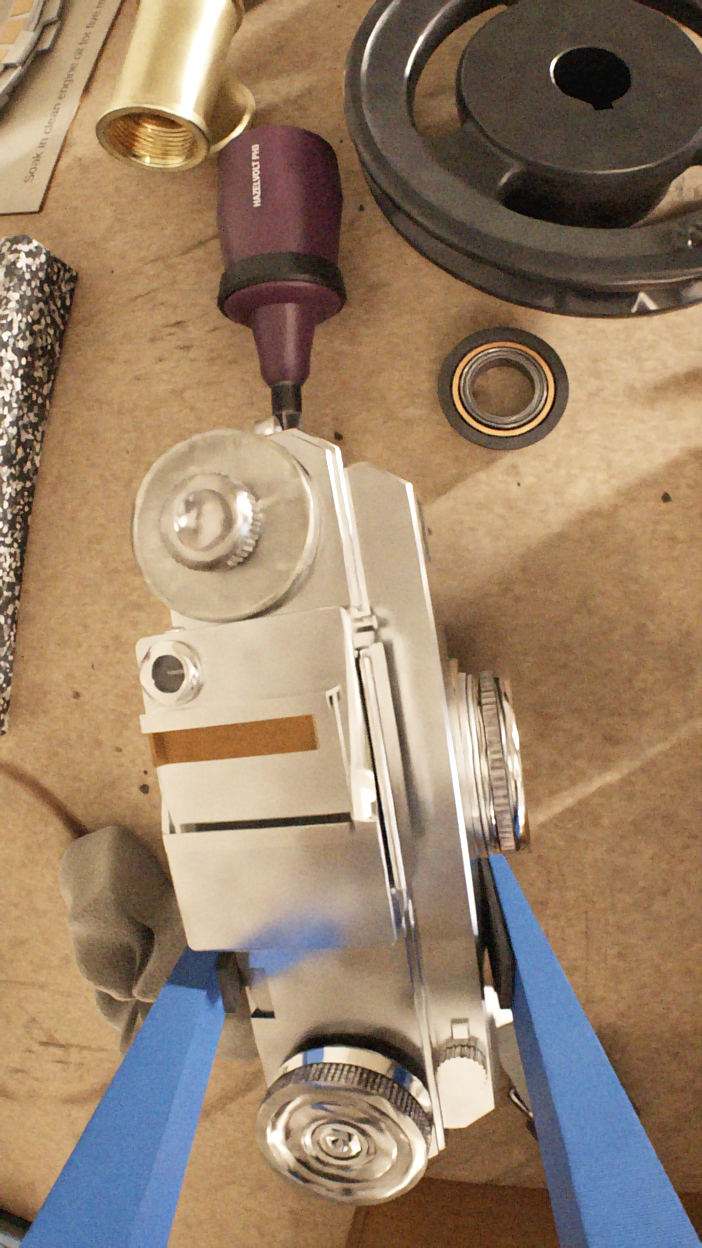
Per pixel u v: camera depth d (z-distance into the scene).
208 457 0.100
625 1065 0.172
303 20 0.180
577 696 0.173
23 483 0.196
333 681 0.089
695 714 0.166
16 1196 0.230
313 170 0.153
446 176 0.142
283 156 0.149
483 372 0.174
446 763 0.103
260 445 0.098
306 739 0.088
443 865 0.103
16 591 0.203
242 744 0.090
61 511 0.204
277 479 0.098
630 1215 0.054
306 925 0.089
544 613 0.174
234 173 0.152
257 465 0.099
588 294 0.146
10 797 0.214
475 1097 0.104
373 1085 0.094
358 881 0.087
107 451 0.200
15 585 0.202
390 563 0.103
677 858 0.168
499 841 0.131
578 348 0.169
